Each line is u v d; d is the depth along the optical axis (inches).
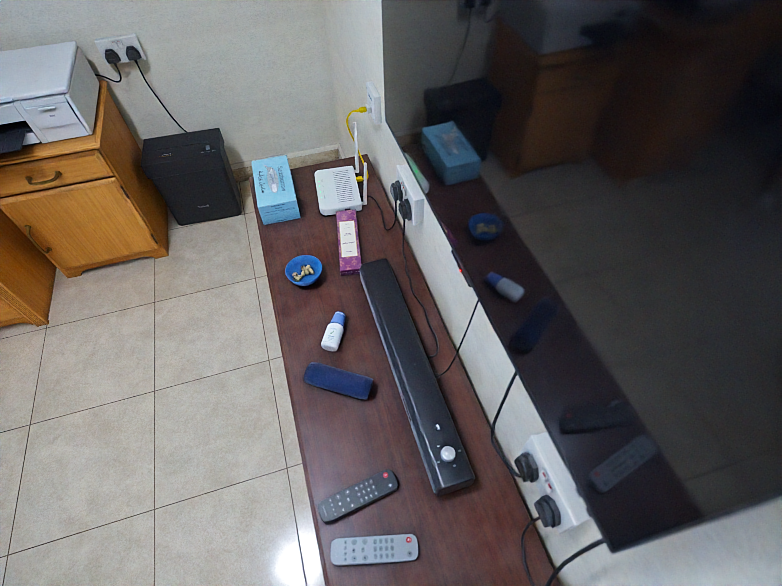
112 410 65.30
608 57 14.00
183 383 67.61
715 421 13.52
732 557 17.58
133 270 80.69
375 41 48.49
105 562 54.09
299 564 53.62
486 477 38.34
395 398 42.63
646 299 15.03
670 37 11.78
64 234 71.99
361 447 39.99
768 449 12.04
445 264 44.21
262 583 52.57
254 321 73.90
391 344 43.23
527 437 34.88
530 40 17.65
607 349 17.83
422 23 27.90
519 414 35.28
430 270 50.20
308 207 58.13
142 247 78.43
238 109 83.02
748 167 10.66
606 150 15.10
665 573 22.05
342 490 37.91
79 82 63.08
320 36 77.44
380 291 46.90
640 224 14.45
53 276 79.74
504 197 23.10
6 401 66.39
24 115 58.79
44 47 64.59
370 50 51.47
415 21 28.95
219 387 67.13
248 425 63.66
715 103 11.05
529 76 18.31
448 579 34.08
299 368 44.64
